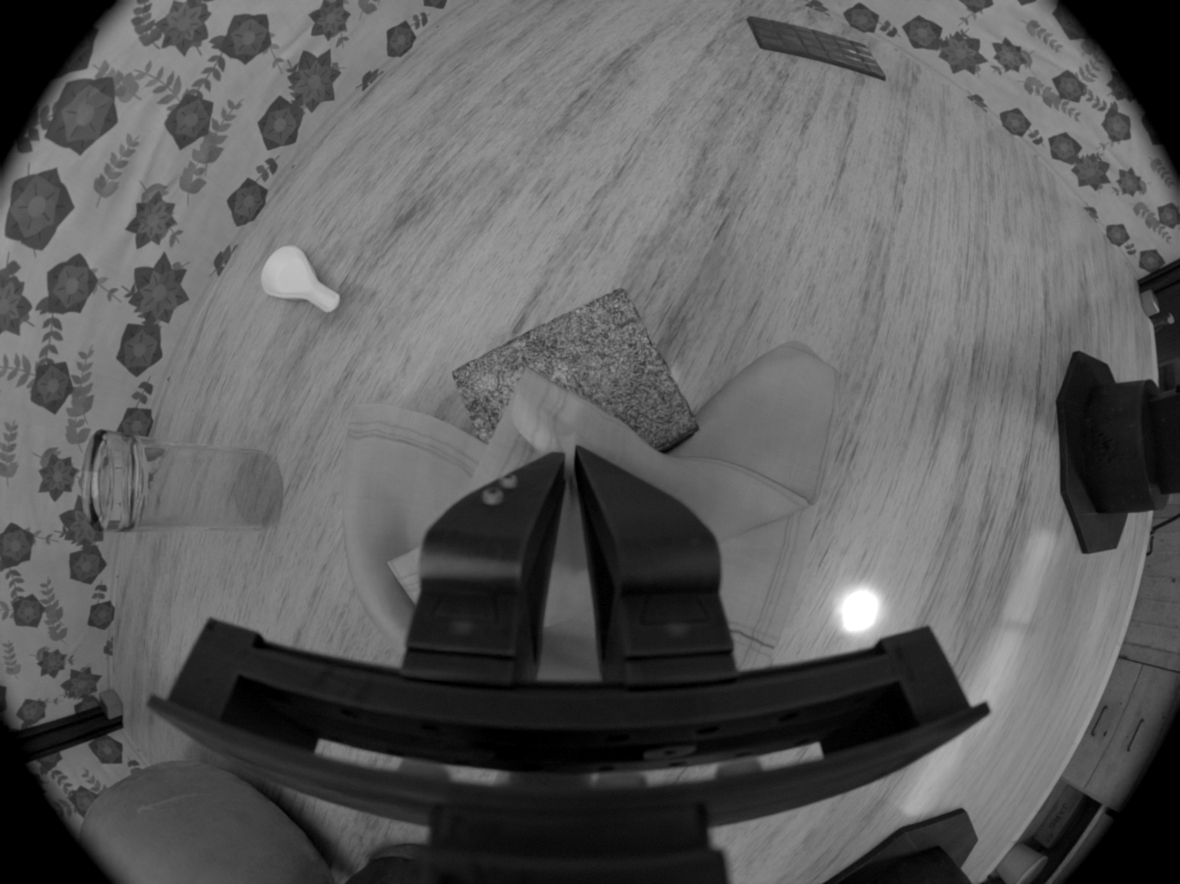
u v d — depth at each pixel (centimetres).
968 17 16.7
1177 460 10.4
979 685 20.2
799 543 22.6
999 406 22.8
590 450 14.7
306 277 27.1
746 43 28.5
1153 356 21.2
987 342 23.5
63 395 16.1
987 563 21.5
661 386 18.4
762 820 20.4
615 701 5.6
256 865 12.6
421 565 6.9
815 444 21.8
